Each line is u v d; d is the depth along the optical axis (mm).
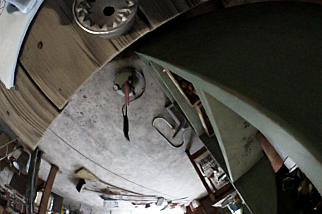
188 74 110
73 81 108
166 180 1829
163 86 925
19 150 966
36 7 54
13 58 65
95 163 1312
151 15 97
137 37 105
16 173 998
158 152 1432
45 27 74
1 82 72
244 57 69
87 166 1313
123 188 1705
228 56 83
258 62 57
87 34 92
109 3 66
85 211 2150
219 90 71
